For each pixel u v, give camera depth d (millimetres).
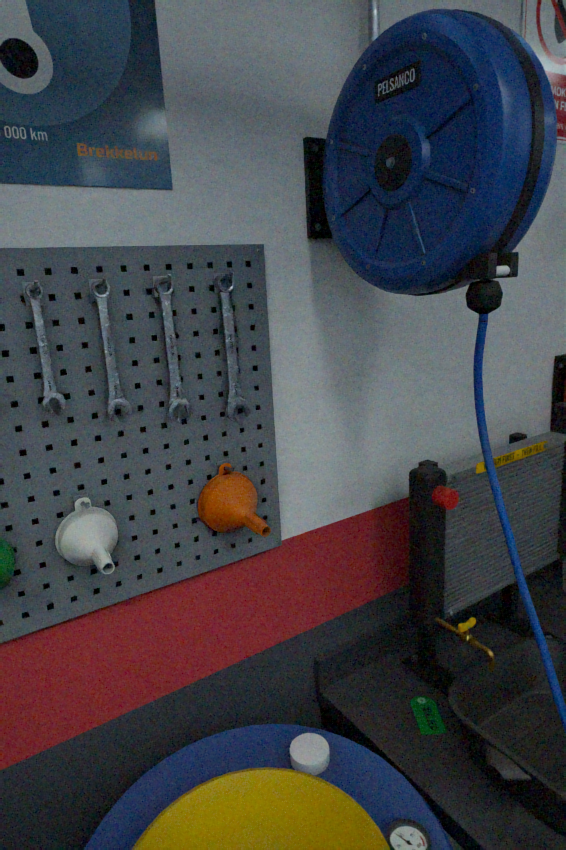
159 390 957
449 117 767
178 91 904
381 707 1243
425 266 845
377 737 1163
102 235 879
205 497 1020
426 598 1189
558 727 1157
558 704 823
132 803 919
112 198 877
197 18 900
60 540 886
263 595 1183
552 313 1572
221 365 1013
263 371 1064
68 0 795
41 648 941
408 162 831
